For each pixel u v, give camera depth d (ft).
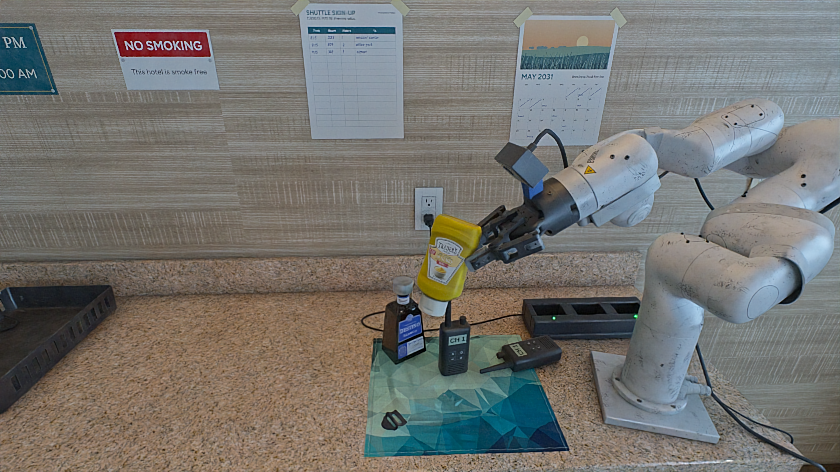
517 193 3.424
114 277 3.511
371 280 3.628
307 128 3.136
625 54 3.012
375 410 2.463
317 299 3.551
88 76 2.925
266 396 2.564
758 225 2.020
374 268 3.580
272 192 3.333
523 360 2.714
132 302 3.506
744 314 1.859
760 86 3.147
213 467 2.131
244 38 2.866
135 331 3.149
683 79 3.102
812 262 1.868
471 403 2.512
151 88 2.970
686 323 2.174
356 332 3.141
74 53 2.861
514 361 2.705
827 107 3.235
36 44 2.825
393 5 2.816
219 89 2.993
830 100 3.213
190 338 3.074
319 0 2.790
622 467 2.151
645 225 3.596
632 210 2.014
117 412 2.451
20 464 2.146
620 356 2.815
